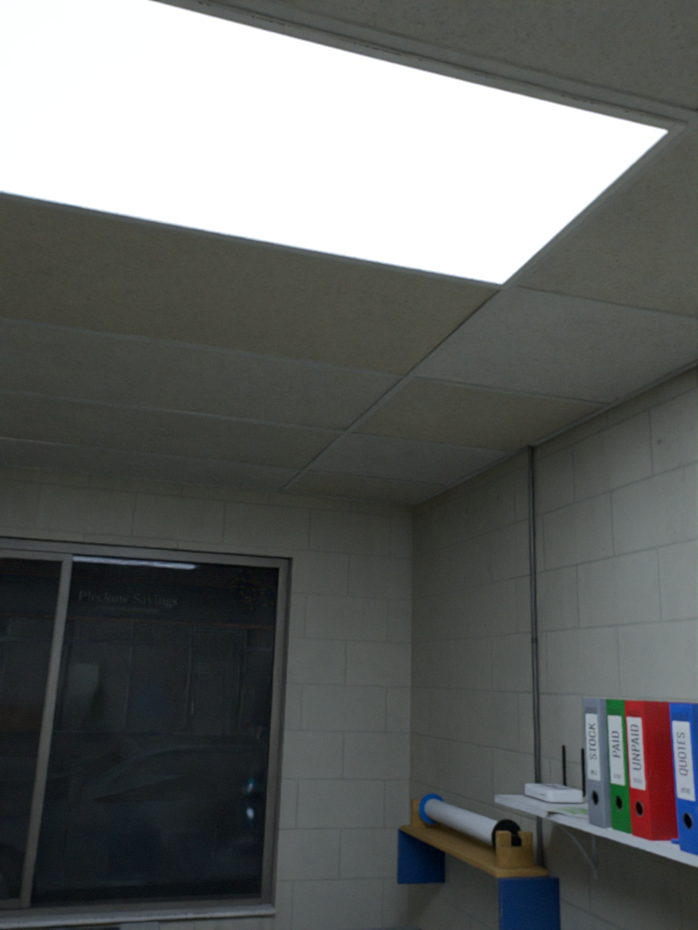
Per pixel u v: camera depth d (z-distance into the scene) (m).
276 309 2.041
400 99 1.284
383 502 4.145
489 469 3.425
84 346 2.317
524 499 3.119
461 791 3.374
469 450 3.199
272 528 3.971
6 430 3.152
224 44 1.188
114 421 2.991
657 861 2.241
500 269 1.789
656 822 1.896
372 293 1.940
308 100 1.293
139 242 1.751
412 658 4.010
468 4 1.118
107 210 1.616
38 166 1.488
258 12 1.135
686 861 1.768
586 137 1.358
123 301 2.029
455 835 3.228
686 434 2.296
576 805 2.412
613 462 2.605
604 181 1.472
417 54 1.199
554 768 2.749
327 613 3.957
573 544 2.772
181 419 2.940
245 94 1.285
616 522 2.558
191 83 1.267
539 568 2.965
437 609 3.785
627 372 2.367
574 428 2.840
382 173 1.468
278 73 1.239
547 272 1.816
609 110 1.289
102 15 1.147
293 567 3.959
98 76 1.261
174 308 2.057
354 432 3.012
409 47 1.186
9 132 1.399
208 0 1.119
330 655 3.917
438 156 1.417
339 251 1.737
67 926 3.371
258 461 3.470
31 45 1.206
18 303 2.064
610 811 2.050
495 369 2.377
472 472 3.526
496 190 1.507
